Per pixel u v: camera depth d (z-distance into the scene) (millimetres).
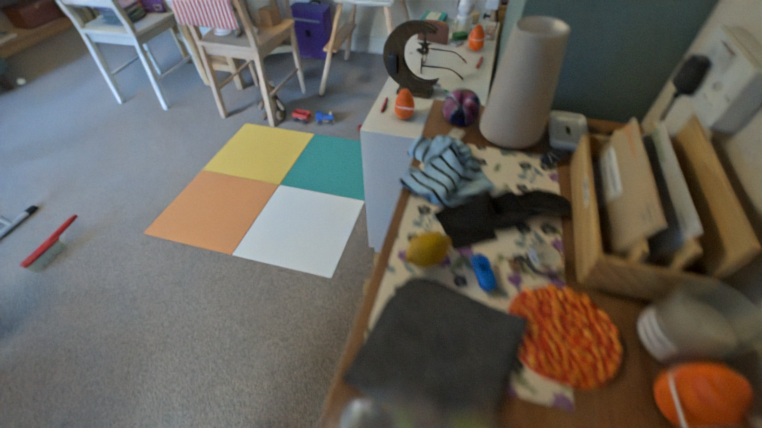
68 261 1479
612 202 489
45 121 2180
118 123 2153
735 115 462
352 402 362
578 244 492
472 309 438
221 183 1775
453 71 1175
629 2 601
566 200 559
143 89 2423
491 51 1333
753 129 449
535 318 425
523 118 596
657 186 467
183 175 1827
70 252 1510
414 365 390
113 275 1429
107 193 1747
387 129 1010
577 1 620
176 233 1564
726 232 395
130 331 1271
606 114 752
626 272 424
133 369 1182
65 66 2672
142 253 1500
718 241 404
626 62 670
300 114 2090
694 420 323
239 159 1899
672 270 407
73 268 1455
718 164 438
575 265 485
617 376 389
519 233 522
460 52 1331
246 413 1089
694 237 388
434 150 620
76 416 1091
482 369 386
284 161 1882
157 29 2080
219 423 1072
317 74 2528
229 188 1750
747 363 391
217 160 1896
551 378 384
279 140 2006
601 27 639
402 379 382
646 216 416
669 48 635
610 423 359
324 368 1175
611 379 387
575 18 639
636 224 427
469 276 475
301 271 1429
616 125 700
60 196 1738
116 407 1106
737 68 451
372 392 371
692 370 332
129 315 1312
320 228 1570
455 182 569
